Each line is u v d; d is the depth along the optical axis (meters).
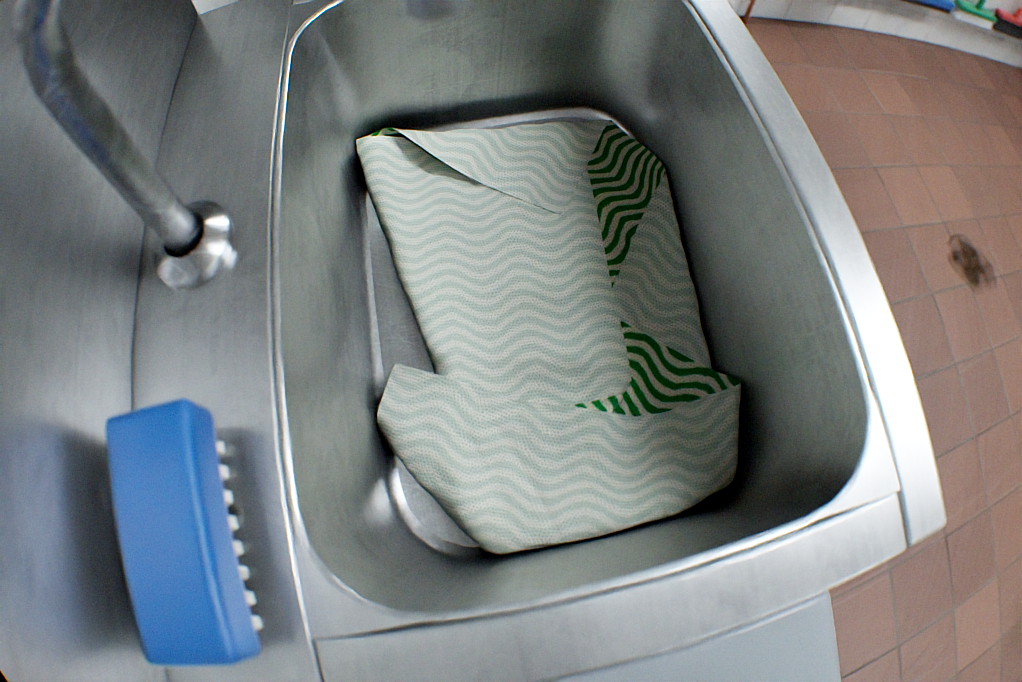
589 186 0.396
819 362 0.243
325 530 0.206
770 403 0.290
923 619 0.931
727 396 0.306
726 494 0.303
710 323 0.349
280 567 0.180
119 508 0.146
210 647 0.133
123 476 0.150
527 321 0.358
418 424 0.321
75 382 0.156
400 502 0.318
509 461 0.320
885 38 1.619
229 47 0.271
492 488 0.308
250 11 0.284
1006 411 1.114
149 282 0.217
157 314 0.212
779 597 0.180
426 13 0.136
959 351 1.170
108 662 0.124
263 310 0.214
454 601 0.196
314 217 0.283
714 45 0.279
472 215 0.384
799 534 0.189
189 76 0.263
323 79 0.315
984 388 1.136
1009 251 1.301
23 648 0.085
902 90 1.508
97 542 0.146
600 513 0.298
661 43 0.333
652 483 0.312
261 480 0.190
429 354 0.343
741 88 0.267
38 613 0.099
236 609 0.148
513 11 0.327
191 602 0.138
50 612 0.106
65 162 0.156
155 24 0.225
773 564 0.185
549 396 0.339
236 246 0.224
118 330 0.193
